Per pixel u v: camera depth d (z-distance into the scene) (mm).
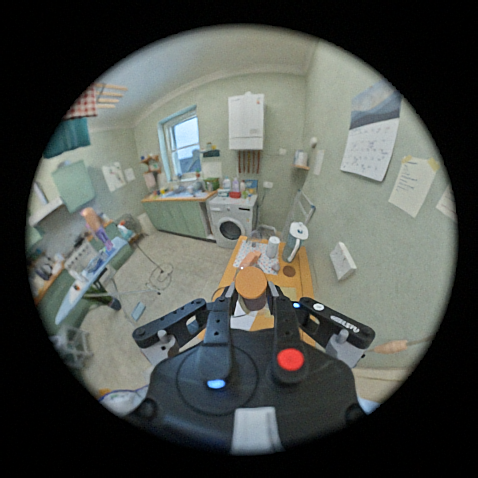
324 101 247
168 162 1648
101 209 1004
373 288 154
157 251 1729
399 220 93
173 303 1058
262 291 90
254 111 660
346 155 275
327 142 413
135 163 1443
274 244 634
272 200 1639
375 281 154
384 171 110
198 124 1006
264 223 1976
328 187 497
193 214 1508
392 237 117
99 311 581
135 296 1004
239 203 1239
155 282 1243
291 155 1107
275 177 1383
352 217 303
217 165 1447
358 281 225
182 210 1509
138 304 928
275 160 1218
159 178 1792
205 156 1364
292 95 509
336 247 367
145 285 1175
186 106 768
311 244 697
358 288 215
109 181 1009
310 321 60
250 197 1340
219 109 824
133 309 854
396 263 96
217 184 1531
